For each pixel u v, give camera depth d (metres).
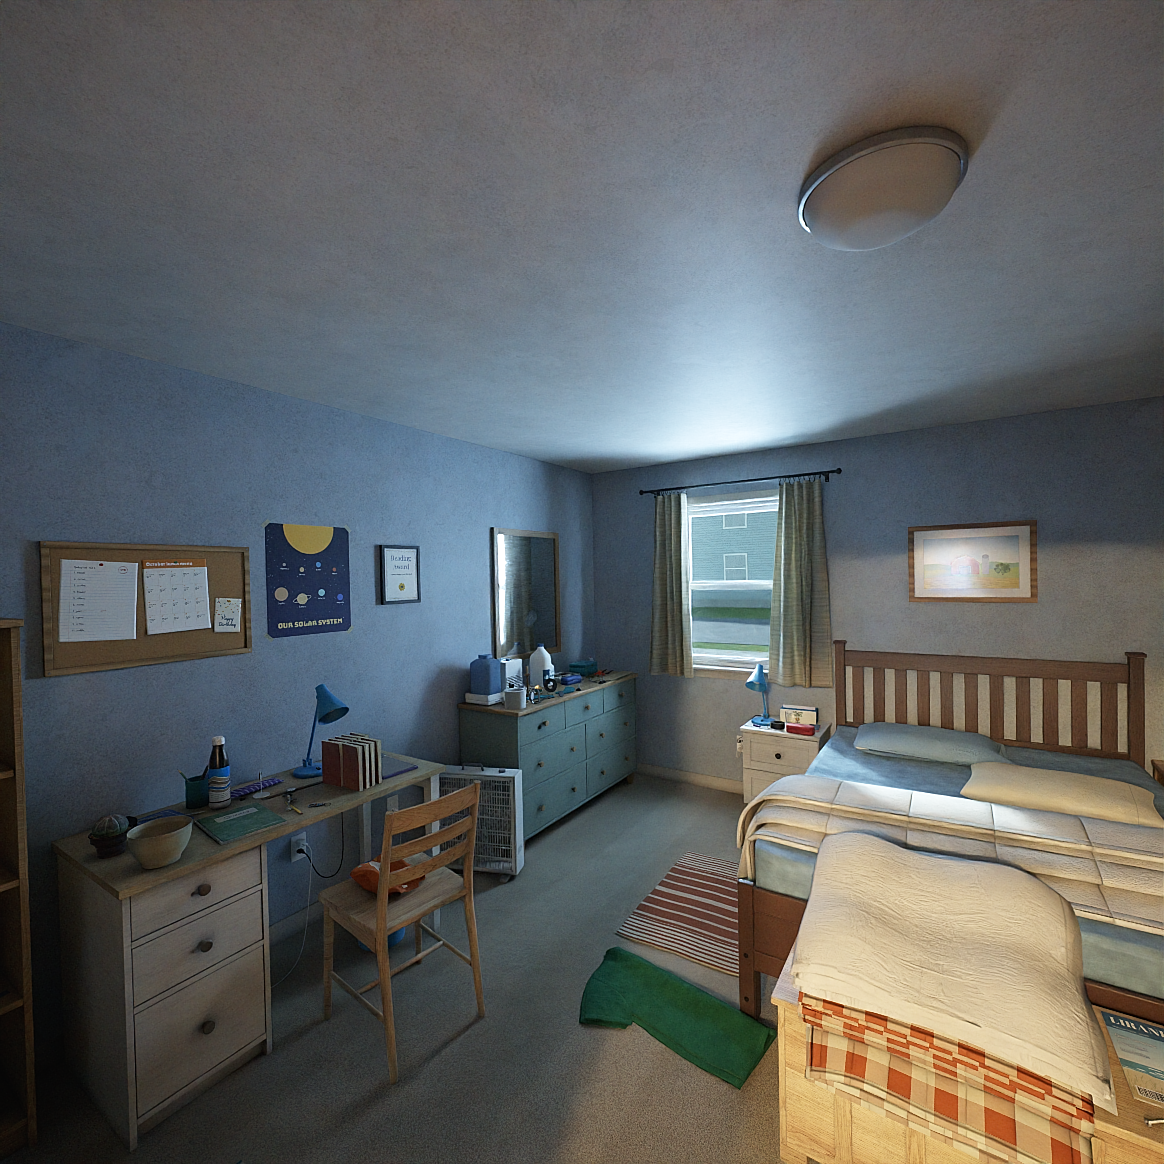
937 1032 1.192
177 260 1.490
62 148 1.101
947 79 0.987
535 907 2.743
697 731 4.278
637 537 4.517
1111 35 0.911
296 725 2.605
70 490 1.948
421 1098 1.747
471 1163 1.550
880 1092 1.248
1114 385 2.694
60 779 1.919
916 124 1.086
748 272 1.609
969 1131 1.164
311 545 2.673
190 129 1.061
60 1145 1.624
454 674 3.426
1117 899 1.685
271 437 2.523
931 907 1.403
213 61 0.924
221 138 1.084
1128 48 0.935
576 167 1.181
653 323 1.924
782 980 1.578
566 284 1.654
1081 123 1.092
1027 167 1.209
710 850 3.270
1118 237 1.475
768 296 1.752
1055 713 3.084
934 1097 1.223
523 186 1.235
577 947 2.441
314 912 2.654
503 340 2.036
